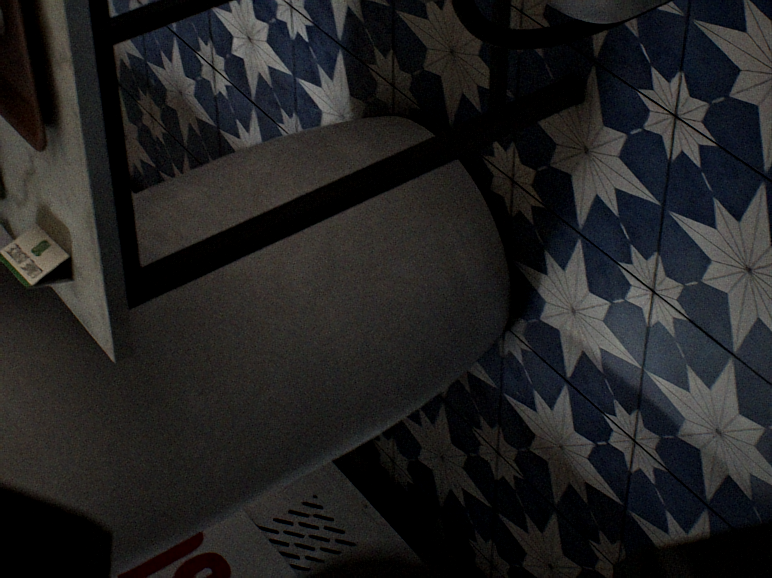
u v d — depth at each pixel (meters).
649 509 2.433
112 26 2.326
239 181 2.413
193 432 2.216
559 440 2.585
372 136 2.525
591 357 2.417
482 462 2.839
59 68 1.658
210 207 2.364
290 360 2.284
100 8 1.658
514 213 2.454
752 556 0.125
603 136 2.192
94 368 2.169
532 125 2.328
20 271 1.877
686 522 2.360
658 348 2.262
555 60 2.223
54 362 2.159
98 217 1.741
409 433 3.049
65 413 2.139
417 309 2.392
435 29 2.456
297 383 2.293
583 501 2.590
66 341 2.177
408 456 3.090
